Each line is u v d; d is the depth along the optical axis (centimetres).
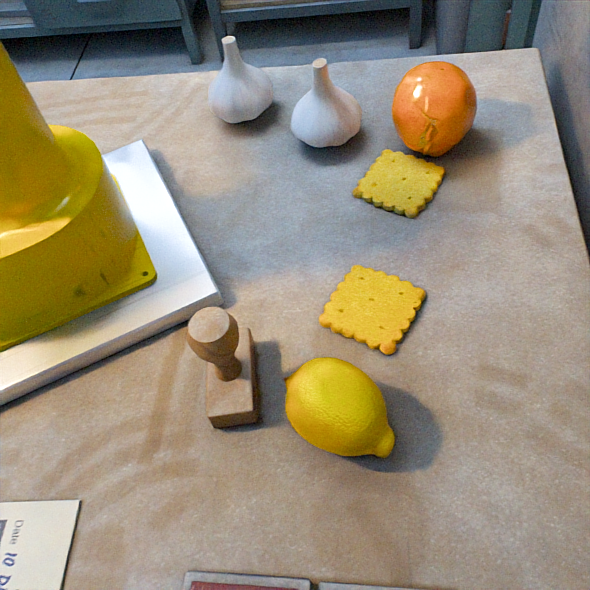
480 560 32.8
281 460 37.5
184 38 224.6
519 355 39.3
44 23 204.9
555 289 41.8
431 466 36.0
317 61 48.2
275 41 215.5
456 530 33.8
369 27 212.4
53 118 61.1
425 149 48.5
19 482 39.1
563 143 56.6
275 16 197.4
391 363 40.2
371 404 34.2
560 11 57.8
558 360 38.7
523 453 35.7
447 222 46.5
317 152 53.0
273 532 35.1
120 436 39.9
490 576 32.3
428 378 39.2
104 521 36.8
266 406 39.7
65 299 42.8
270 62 208.7
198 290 44.0
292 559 34.1
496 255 44.1
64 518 37.1
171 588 34.1
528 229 45.0
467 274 43.5
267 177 52.1
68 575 35.3
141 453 39.0
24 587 35.1
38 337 43.6
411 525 34.3
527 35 160.8
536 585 31.8
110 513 37.1
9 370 42.3
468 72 56.3
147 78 62.9
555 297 41.4
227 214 50.2
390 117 54.3
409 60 58.6
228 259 47.4
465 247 44.9
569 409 36.8
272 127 55.8
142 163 53.0
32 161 37.7
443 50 174.2
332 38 211.7
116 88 62.7
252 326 43.5
